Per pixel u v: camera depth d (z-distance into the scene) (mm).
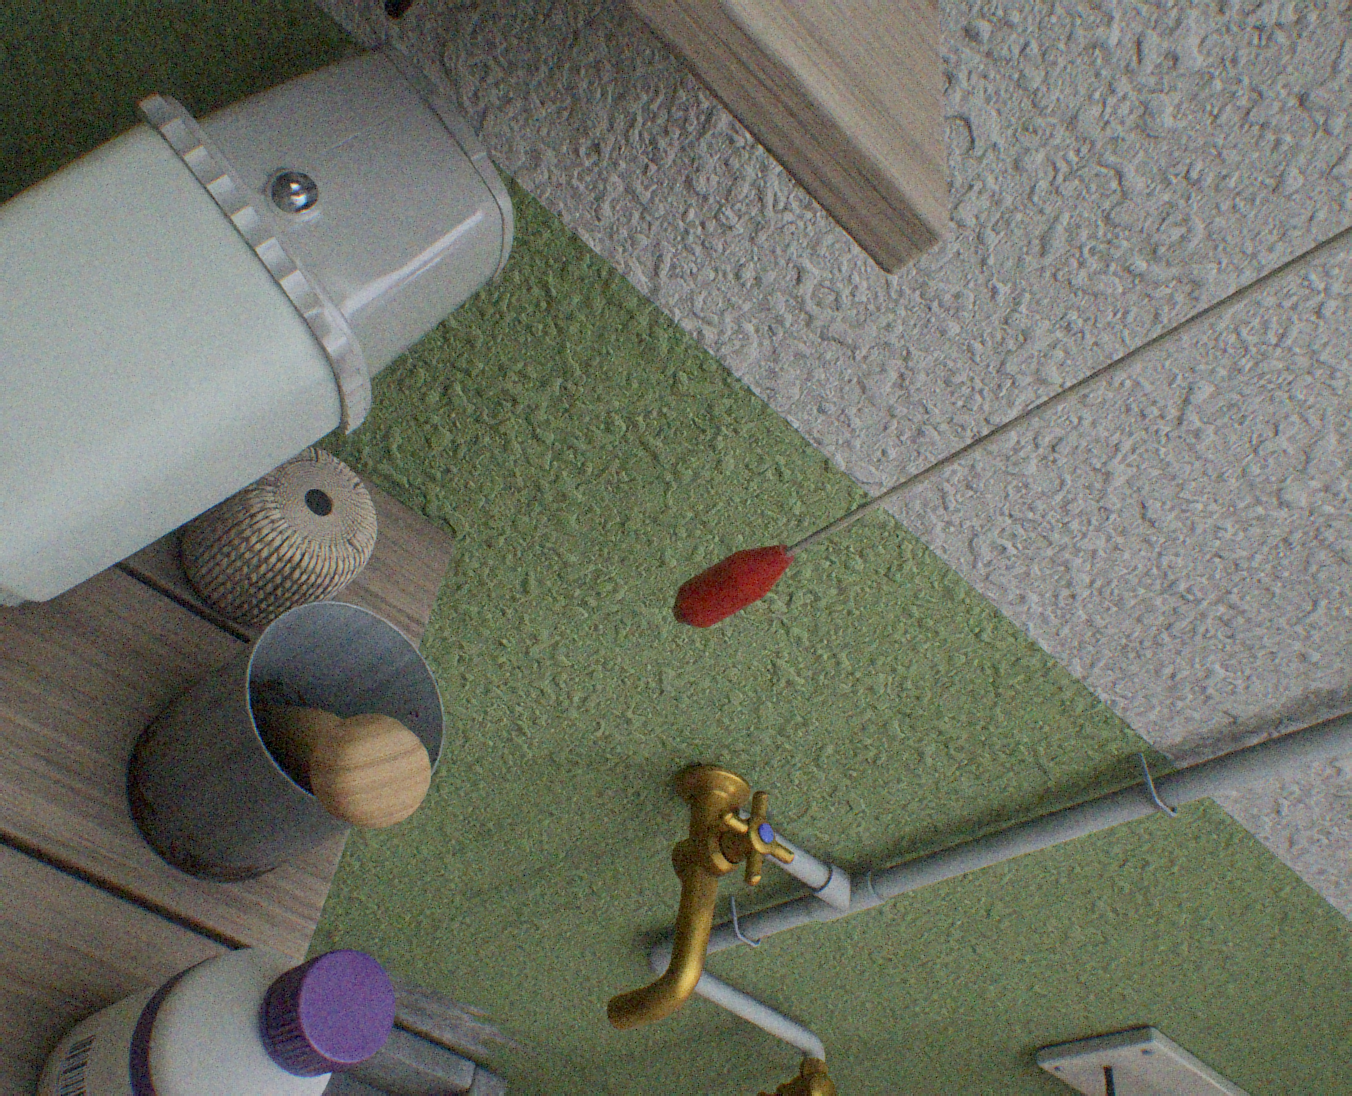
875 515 662
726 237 547
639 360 606
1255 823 826
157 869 501
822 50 321
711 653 772
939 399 598
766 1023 1123
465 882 1059
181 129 417
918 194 325
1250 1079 1131
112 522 425
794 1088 1130
